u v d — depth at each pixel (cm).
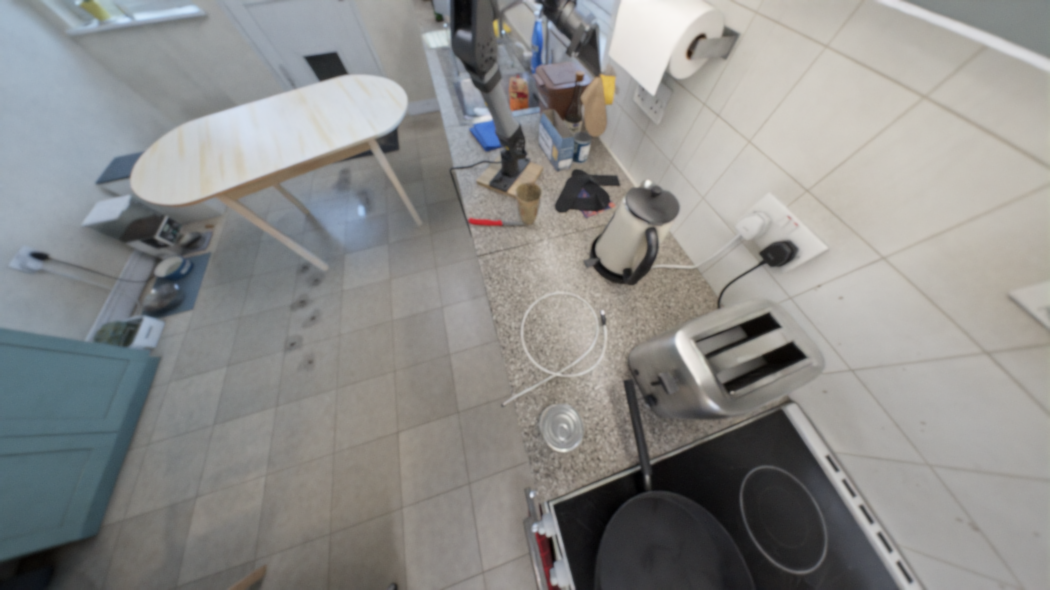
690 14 42.0
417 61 231.5
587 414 52.1
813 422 50.3
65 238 142.0
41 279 130.4
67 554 105.7
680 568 40.7
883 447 39.8
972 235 27.2
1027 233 23.9
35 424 98.4
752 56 43.3
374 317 157.9
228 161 117.9
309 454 123.7
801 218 43.0
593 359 57.4
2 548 85.0
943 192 28.4
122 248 165.1
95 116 167.0
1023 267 24.6
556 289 66.0
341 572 103.8
